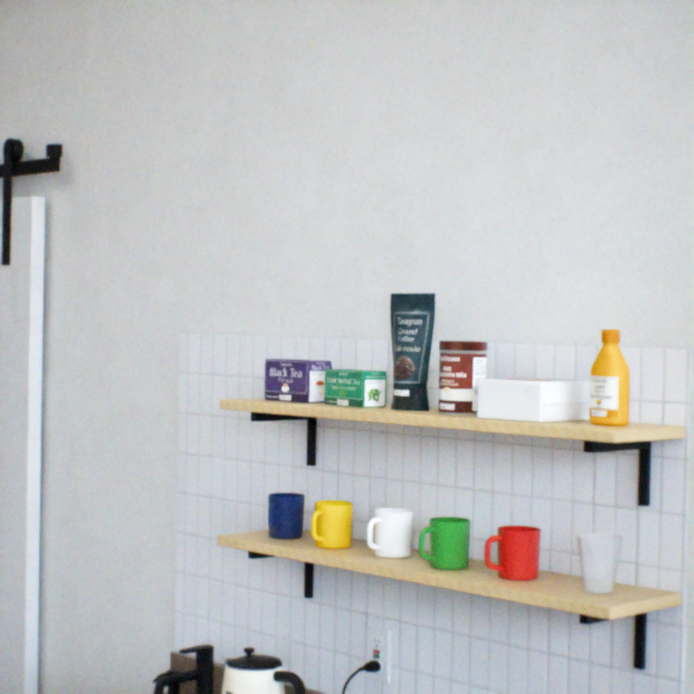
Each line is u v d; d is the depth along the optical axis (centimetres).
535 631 289.2
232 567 356.5
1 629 423.3
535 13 291.0
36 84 422.8
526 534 274.6
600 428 254.0
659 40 270.0
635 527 272.3
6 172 421.4
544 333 289.1
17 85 430.3
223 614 358.9
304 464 338.1
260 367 349.4
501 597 267.9
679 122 266.8
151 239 382.3
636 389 272.4
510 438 294.1
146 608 383.0
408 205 315.9
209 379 363.3
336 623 330.1
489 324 299.3
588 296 281.4
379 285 322.1
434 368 309.1
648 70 271.7
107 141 396.9
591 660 279.3
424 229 312.4
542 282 289.5
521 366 292.2
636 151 273.6
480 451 299.8
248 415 352.5
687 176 265.6
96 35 401.1
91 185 402.3
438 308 309.4
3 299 423.2
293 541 320.1
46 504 417.7
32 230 412.7
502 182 297.0
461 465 303.5
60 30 414.0
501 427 268.2
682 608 264.8
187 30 371.9
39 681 420.1
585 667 280.3
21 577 415.6
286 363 321.1
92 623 400.9
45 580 417.9
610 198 277.8
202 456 365.1
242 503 353.9
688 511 265.0
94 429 400.5
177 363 374.0
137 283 386.6
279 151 346.2
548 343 288.3
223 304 360.8
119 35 393.3
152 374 381.6
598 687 278.1
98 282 399.5
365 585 323.5
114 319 394.0
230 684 308.3
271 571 346.2
